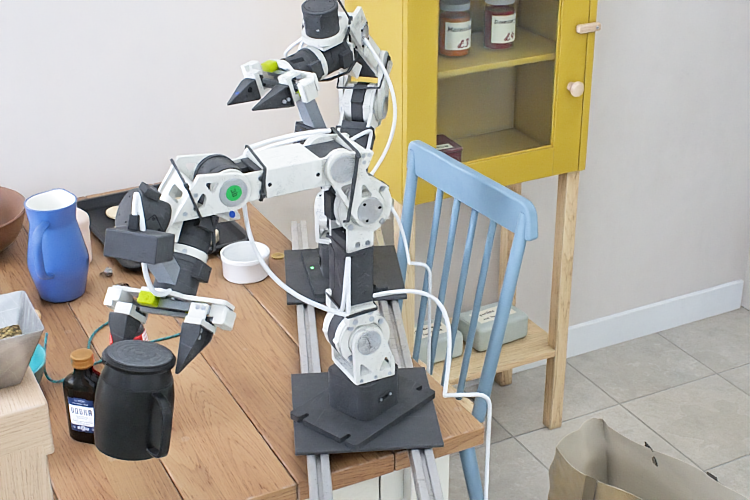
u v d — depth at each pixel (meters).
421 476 1.599
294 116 2.723
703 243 3.494
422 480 1.591
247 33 2.593
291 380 1.809
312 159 1.505
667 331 3.533
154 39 2.504
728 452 2.985
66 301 2.112
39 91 2.436
